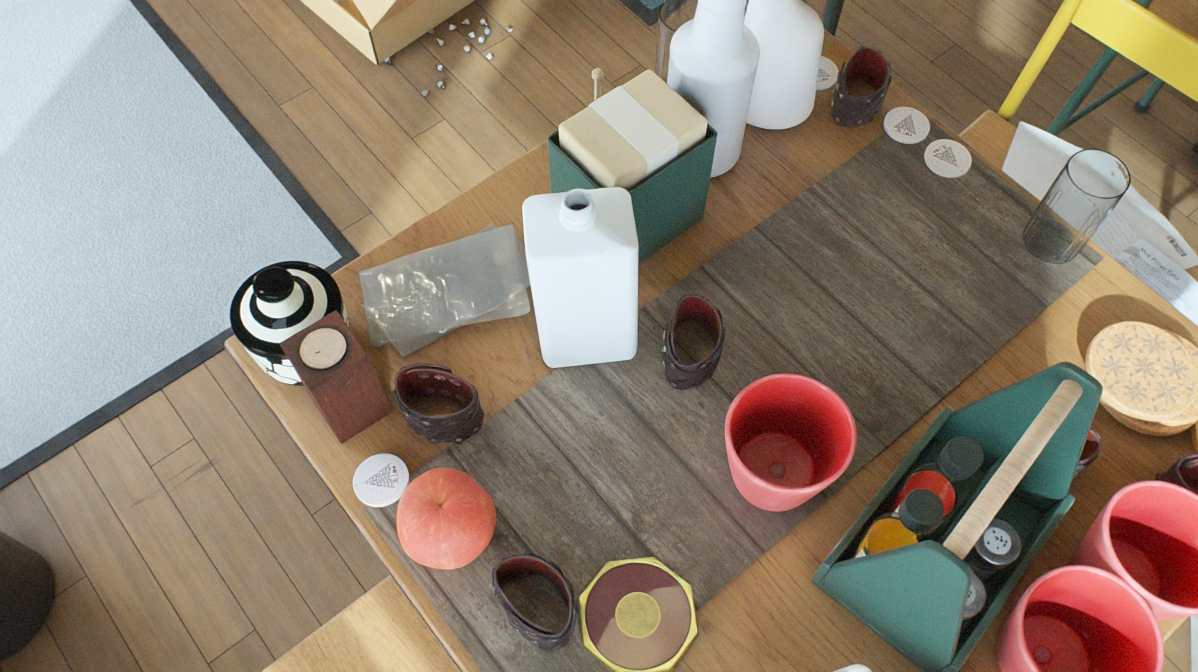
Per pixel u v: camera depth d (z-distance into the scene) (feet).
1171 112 6.934
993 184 3.524
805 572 2.857
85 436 5.665
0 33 7.119
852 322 3.246
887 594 2.529
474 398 2.918
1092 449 2.914
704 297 3.093
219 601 5.228
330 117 6.815
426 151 6.684
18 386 5.785
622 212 2.726
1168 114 6.925
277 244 6.283
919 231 3.423
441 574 2.831
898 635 2.666
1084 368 3.186
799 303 3.278
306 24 7.231
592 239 2.661
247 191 6.478
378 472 2.966
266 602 5.229
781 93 3.443
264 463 5.601
